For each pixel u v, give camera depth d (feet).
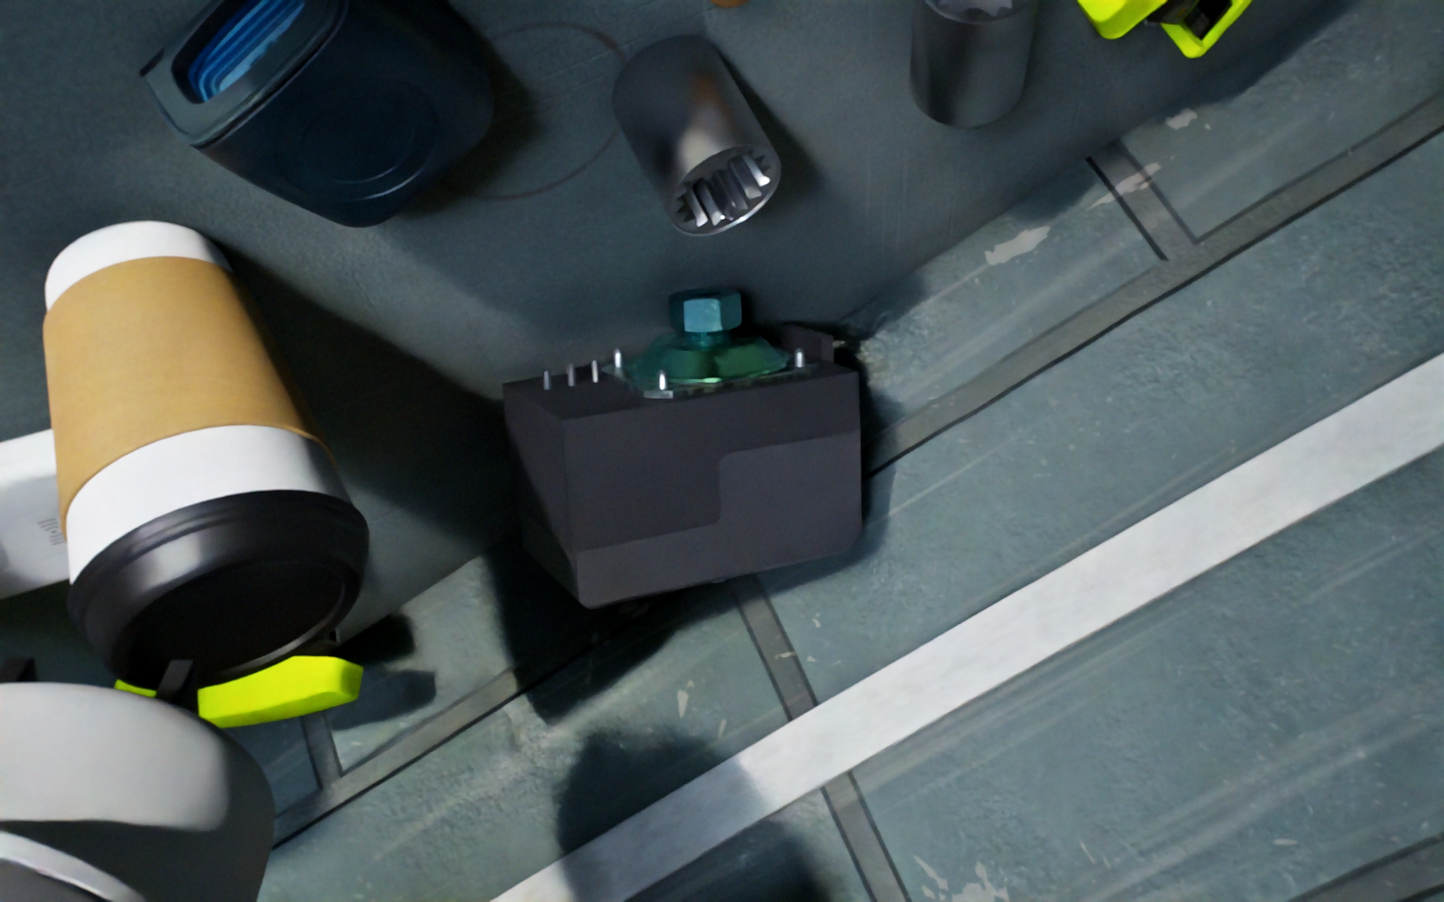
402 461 1.619
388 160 1.071
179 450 0.999
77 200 1.108
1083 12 1.449
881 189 1.562
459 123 1.071
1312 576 1.470
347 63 0.979
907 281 1.757
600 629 1.800
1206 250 1.611
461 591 1.907
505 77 1.181
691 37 1.229
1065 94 1.561
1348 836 1.394
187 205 1.157
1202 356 1.579
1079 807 1.500
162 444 1.002
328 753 1.923
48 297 1.140
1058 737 1.528
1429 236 1.519
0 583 1.412
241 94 0.978
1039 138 1.613
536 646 1.833
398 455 1.604
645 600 1.785
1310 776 1.421
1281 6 1.599
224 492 0.981
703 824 1.653
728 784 1.653
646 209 1.411
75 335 1.075
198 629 1.032
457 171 1.251
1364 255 1.540
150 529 0.962
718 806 1.651
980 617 1.584
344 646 1.963
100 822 0.672
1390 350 1.502
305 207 1.090
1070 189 1.701
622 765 1.734
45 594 1.547
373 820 1.863
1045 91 1.539
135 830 0.679
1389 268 1.526
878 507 1.687
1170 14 1.419
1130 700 1.508
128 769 0.708
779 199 1.495
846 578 1.679
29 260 1.140
